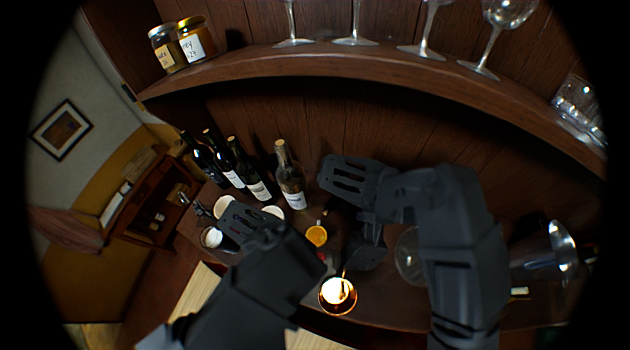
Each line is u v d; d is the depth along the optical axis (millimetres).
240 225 182
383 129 344
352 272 384
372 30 185
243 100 407
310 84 312
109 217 603
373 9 157
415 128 306
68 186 385
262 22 214
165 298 912
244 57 140
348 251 159
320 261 101
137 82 228
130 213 743
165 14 192
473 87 79
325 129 410
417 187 91
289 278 84
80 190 479
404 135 334
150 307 824
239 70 140
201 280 360
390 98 276
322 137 439
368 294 342
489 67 140
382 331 790
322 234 417
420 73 92
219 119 517
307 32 218
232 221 178
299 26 211
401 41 182
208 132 342
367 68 106
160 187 1247
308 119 400
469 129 243
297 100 359
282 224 107
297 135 466
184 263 1149
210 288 348
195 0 172
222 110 469
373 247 146
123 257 827
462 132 257
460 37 134
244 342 58
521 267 224
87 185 535
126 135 809
